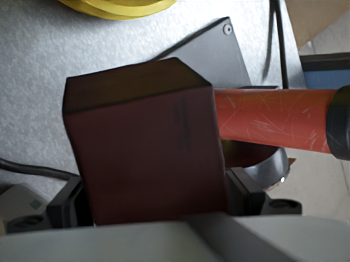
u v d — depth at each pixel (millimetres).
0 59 287
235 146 360
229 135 321
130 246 74
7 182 299
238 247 64
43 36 305
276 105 275
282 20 475
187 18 395
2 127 293
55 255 72
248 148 348
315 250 69
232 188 148
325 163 1629
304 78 535
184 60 383
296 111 261
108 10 296
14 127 298
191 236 78
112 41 344
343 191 1751
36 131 309
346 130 230
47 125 315
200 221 86
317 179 1602
